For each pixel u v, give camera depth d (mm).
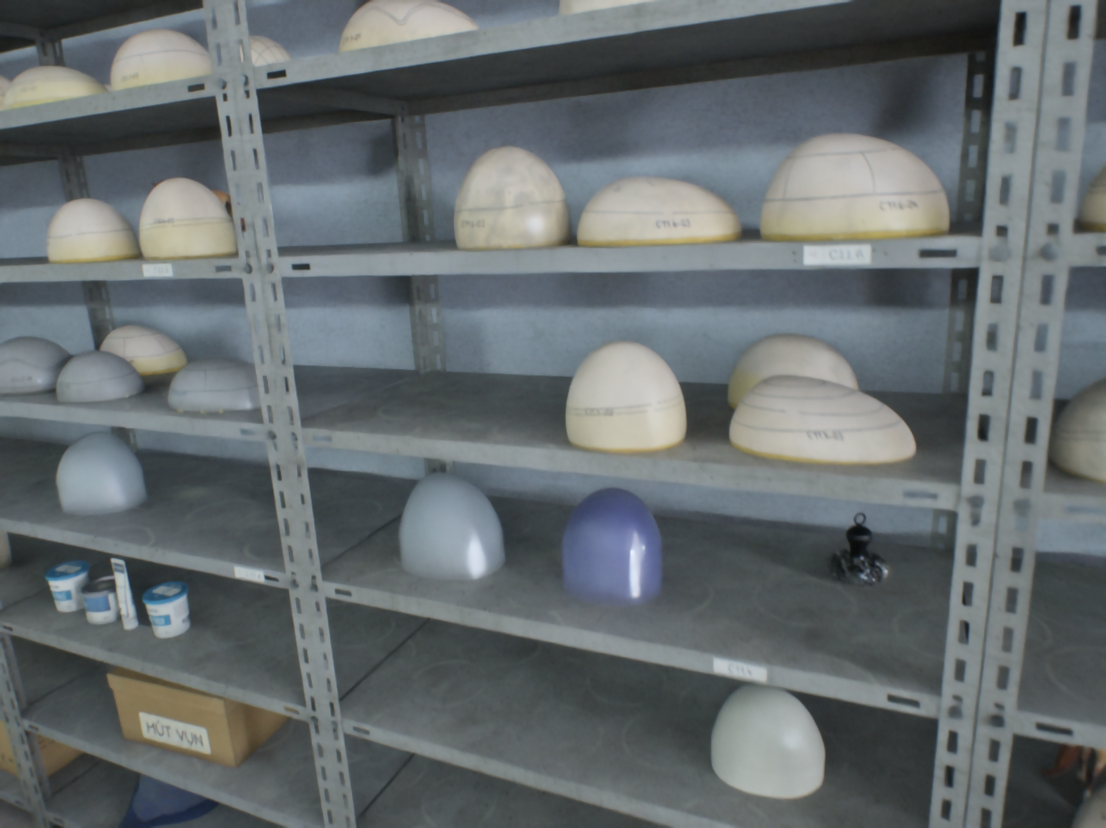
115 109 1236
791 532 1401
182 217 1314
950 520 1289
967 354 1217
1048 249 759
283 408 1243
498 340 1683
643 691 1407
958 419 1100
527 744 1283
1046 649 1005
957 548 870
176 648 1631
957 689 909
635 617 1140
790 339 1181
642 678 1446
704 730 1294
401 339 1788
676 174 1438
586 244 1005
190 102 1375
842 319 1381
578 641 1121
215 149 1876
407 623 1686
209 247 1337
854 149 857
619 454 1025
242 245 1193
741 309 1451
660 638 1081
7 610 1834
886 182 838
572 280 1577
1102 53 1136
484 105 1445
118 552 1528
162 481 1867
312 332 1893
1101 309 1217
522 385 1459
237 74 1116
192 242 1320
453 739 1305
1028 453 816
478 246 1064
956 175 1253
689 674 1451
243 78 1107
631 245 965
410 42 994
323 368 1732
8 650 1859
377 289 1781
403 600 1243
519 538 1437
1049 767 1167
